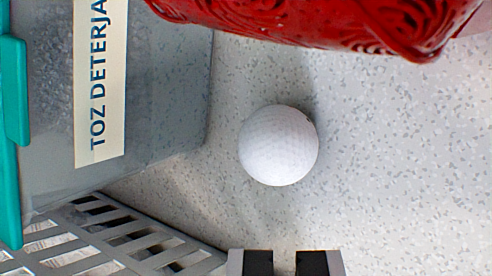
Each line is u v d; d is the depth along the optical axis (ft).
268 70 0.959
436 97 0.768
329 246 0.957
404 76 0.794
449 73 0.747
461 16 0.269
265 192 1.029
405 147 0.818
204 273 1.033
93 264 1.019
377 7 0.247
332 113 0.892
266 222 1.045
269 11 0.288
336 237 0.942
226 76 1.028
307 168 0.858
